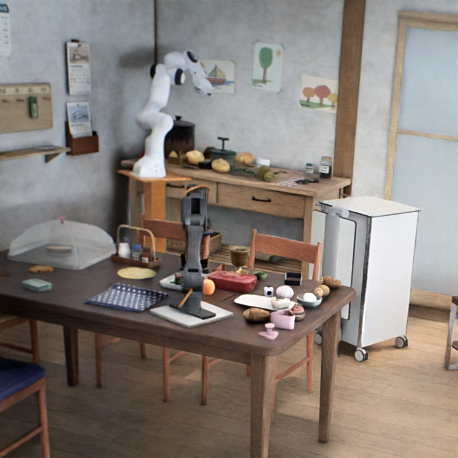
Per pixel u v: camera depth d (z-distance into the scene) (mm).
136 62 5780
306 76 5727
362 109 5692
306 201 5359
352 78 5631
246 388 4335
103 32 5375
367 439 3928
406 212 4741
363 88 5644
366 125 5720
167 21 5880
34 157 4972
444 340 5352
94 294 3204
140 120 5126
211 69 5901
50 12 4875
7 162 4764
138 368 4438
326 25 5578
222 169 5523
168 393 4077
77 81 5176
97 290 3253
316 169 5923
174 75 5172
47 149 4914
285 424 3988
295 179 5598
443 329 5557
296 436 3882
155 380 4313
